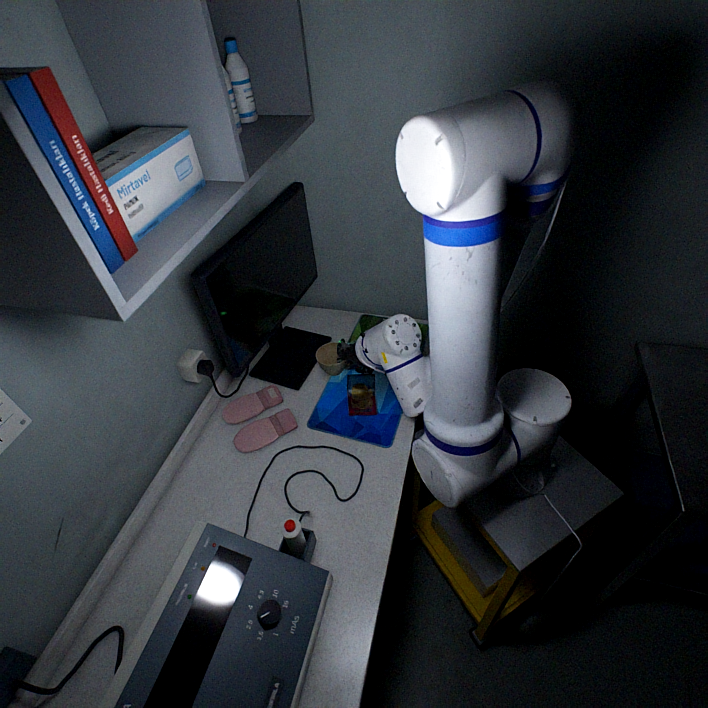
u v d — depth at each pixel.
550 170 0.597
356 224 1.314
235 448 1.156
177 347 1.096
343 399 1.243
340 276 1.469
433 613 1.544
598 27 0.860
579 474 1.093
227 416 1.219
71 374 0.803
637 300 1.242
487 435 0.793
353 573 0.909
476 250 0.585
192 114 0.753
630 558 1.211
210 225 0.725
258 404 1.238
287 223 1.172
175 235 0.689
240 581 0.821
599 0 0.833
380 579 0.896
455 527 1.436
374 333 1.015
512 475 1.029
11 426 0.704
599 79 0.916
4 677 0.718
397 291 1.449
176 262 0.653
